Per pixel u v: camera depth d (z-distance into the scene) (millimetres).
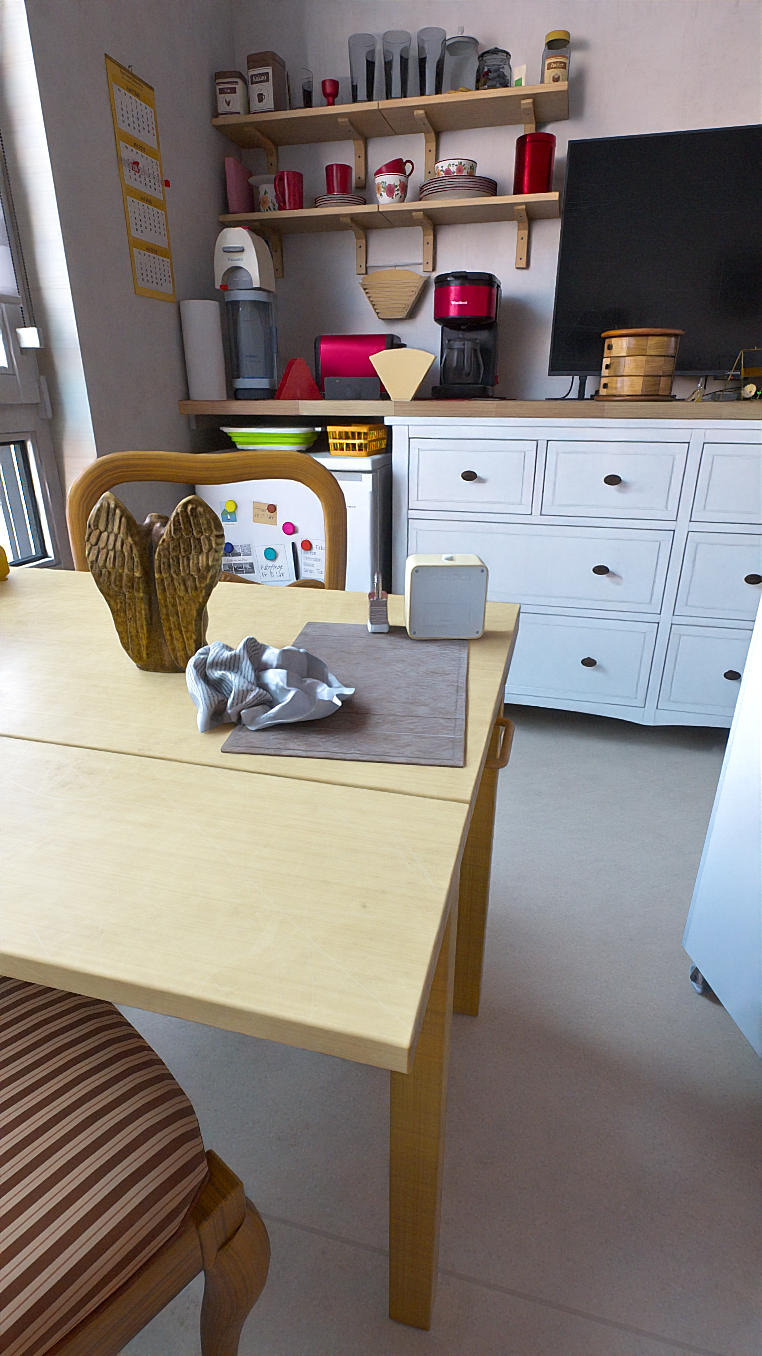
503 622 846
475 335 2033
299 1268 833
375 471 1846
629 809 1751
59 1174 480
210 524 626
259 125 1934
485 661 723
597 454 1705
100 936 357
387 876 402
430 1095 617
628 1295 808
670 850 1594
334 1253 847
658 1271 830
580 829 1670
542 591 1874
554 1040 1126
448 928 536
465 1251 849
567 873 1517
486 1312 793
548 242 2016
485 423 1741
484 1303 801
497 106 1804
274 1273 828
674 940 1332
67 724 586
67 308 1498
